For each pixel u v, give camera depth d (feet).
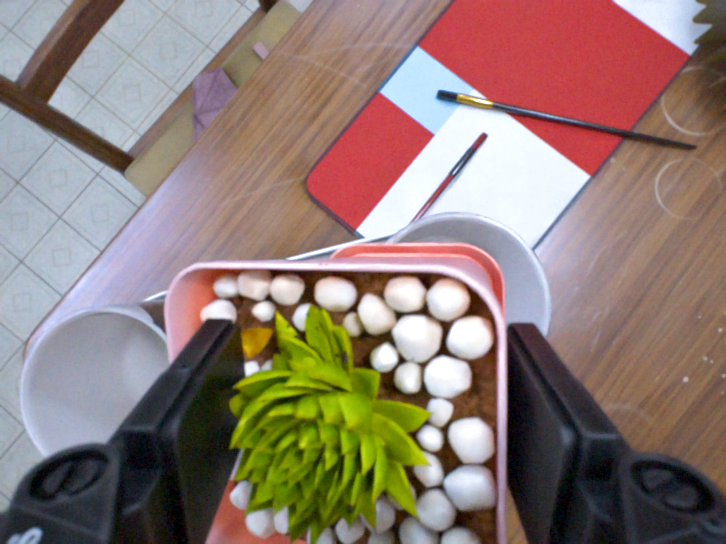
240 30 2.605
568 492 0.237
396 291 0.298
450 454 0.324
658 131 1.424
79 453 0.222
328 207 1.431
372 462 0.279
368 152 1.442
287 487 0.305
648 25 1.444
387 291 0.303
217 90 2.429
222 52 2.597
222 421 0.305
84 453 0.223
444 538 0.321
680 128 1.422
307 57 1.490
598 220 1.406
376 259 0.488
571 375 0.269
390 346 0.321
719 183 1.402
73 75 4.101
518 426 0.297
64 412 1.107
